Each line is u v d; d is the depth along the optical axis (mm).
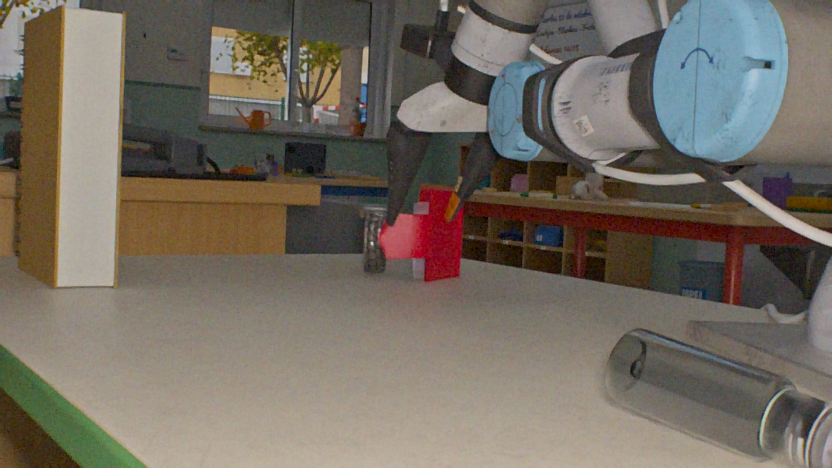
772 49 480
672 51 537
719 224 2099
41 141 796
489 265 1135
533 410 443
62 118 749
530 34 814
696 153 519
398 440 383
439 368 526
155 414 403
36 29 816
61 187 753
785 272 4437
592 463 365
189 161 1298
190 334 590
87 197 764
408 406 438
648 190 2792
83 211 763
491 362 551
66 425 415
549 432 406
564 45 5904
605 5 840
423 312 731
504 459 364
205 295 762
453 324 681
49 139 772
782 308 4666
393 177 866
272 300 754
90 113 760
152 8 5858
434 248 935
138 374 475
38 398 455
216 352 539
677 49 533
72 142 754
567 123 693
